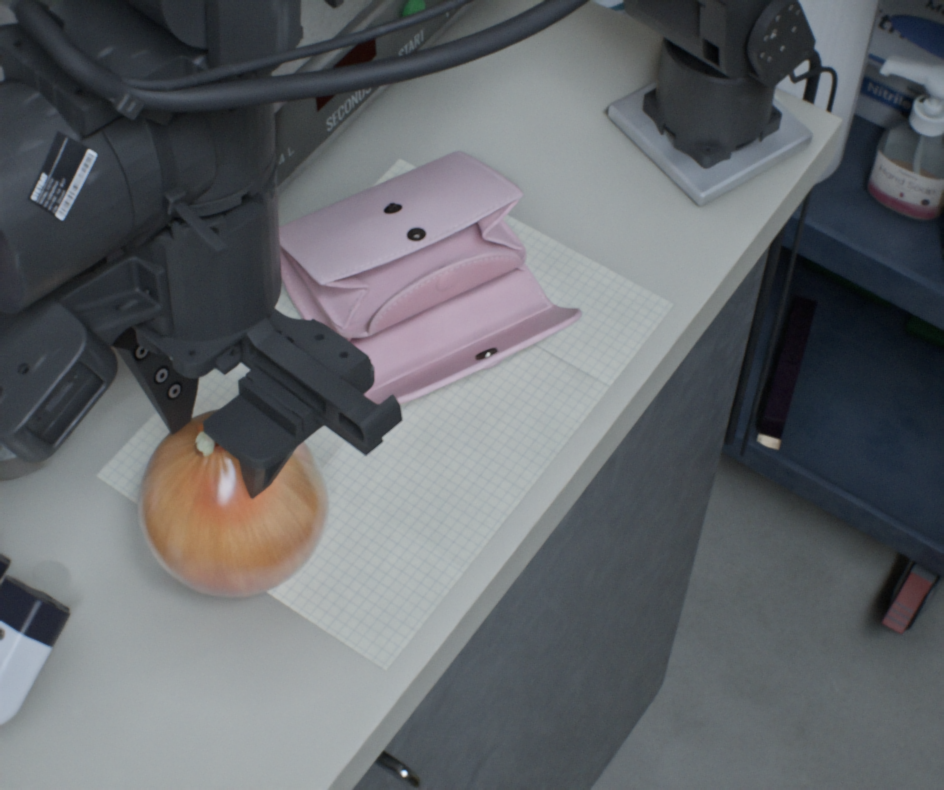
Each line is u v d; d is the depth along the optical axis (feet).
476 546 2.325
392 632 2.248
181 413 2.109
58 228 1.461
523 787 3.809
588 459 2.425
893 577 5.562
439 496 2.373
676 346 2.550
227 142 1.593
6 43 1.481
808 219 4.306
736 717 5.275
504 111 2.816
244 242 1.709
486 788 3.437
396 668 2.218
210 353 1.779
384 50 2.724
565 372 2.497
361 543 2.330
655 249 2.635
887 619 5.114
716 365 3.284
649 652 4.402
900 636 5.430
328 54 2.574
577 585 3.187
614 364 2.504
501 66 2.880
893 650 5.401
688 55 2.576
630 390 2.477
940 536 5.130
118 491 2.384
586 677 3.777
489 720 3.123
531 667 3.205
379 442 1.788
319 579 2.297
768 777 5.151
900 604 5.122
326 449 2.422
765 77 2.462
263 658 2.228
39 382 1.614
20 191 1.429
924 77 4.067
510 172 2.734
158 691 2.200
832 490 5.130
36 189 1.437
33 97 1.469
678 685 5.346
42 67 1.462
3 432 1.602
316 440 2.431
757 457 5.261
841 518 5.210
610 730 4.518
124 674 2.214
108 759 2.142
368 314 2.458
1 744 2.153
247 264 1.735
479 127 2.795
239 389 1.838
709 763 5.184
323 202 2.701
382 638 2.243
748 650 5.414
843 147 4.466
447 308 2.546
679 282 2.596
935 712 5.265
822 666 5.374
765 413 5.207
